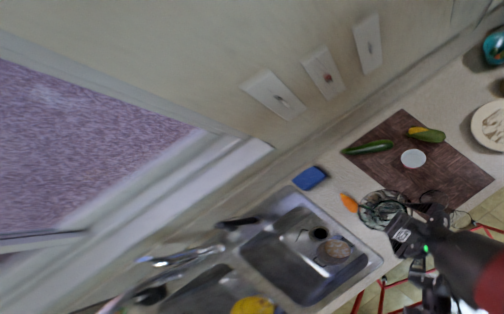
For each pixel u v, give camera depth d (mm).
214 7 184
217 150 386
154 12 164
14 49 155
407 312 266
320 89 360
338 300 551
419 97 587
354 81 407
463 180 570
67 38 149
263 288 549
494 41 560
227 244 556
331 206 567
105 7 148
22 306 381
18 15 130
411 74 505
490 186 570
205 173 397
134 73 189
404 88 549
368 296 1438
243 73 253
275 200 564
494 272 120
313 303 560
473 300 134
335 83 369
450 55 551
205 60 215
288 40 252
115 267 447
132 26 163
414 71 501
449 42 493
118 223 379
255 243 621
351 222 564
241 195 496
